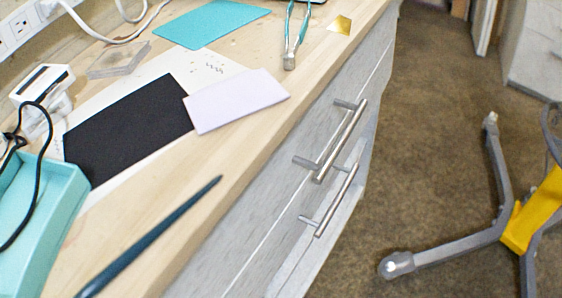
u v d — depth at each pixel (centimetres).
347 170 41.4
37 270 13.5
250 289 31.7
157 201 18.3
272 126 21.9
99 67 33.6
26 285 12.2
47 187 19.5
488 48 165.7
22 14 26.4
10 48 26.7
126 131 23.6
